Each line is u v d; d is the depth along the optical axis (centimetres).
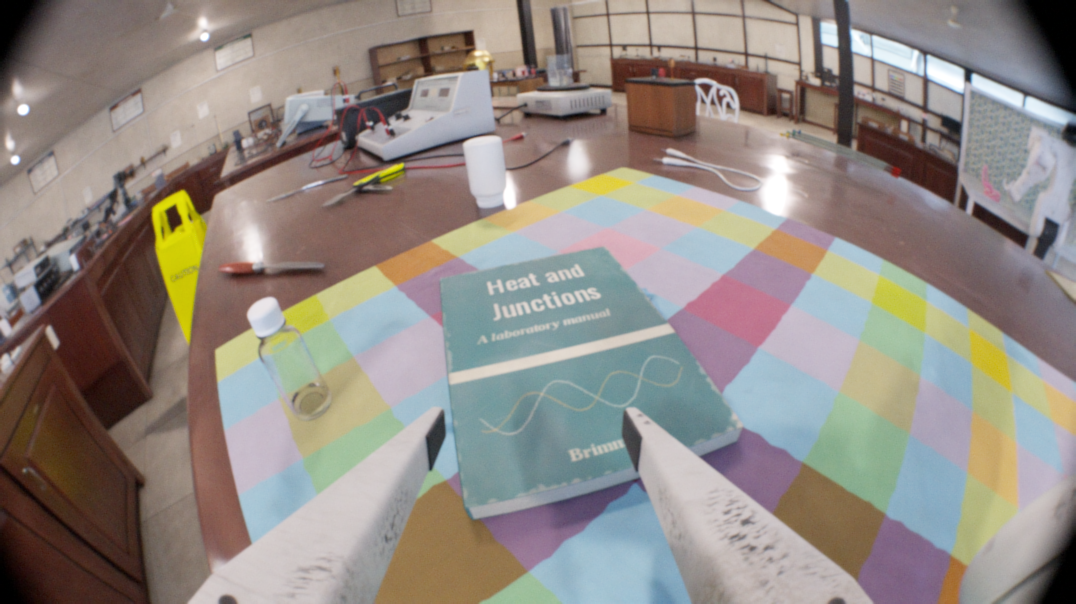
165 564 79.6
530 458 20.3
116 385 135.8
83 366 114.6
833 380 22.8
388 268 42.0
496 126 102.4
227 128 530.4
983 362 18.6
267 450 23.1
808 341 26.3
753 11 542.9
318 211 63.6
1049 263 155.0
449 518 19.2
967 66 227.0
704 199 49.2
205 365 31.6
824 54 481.7
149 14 164.6
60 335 98.0
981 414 15.1
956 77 350.2
